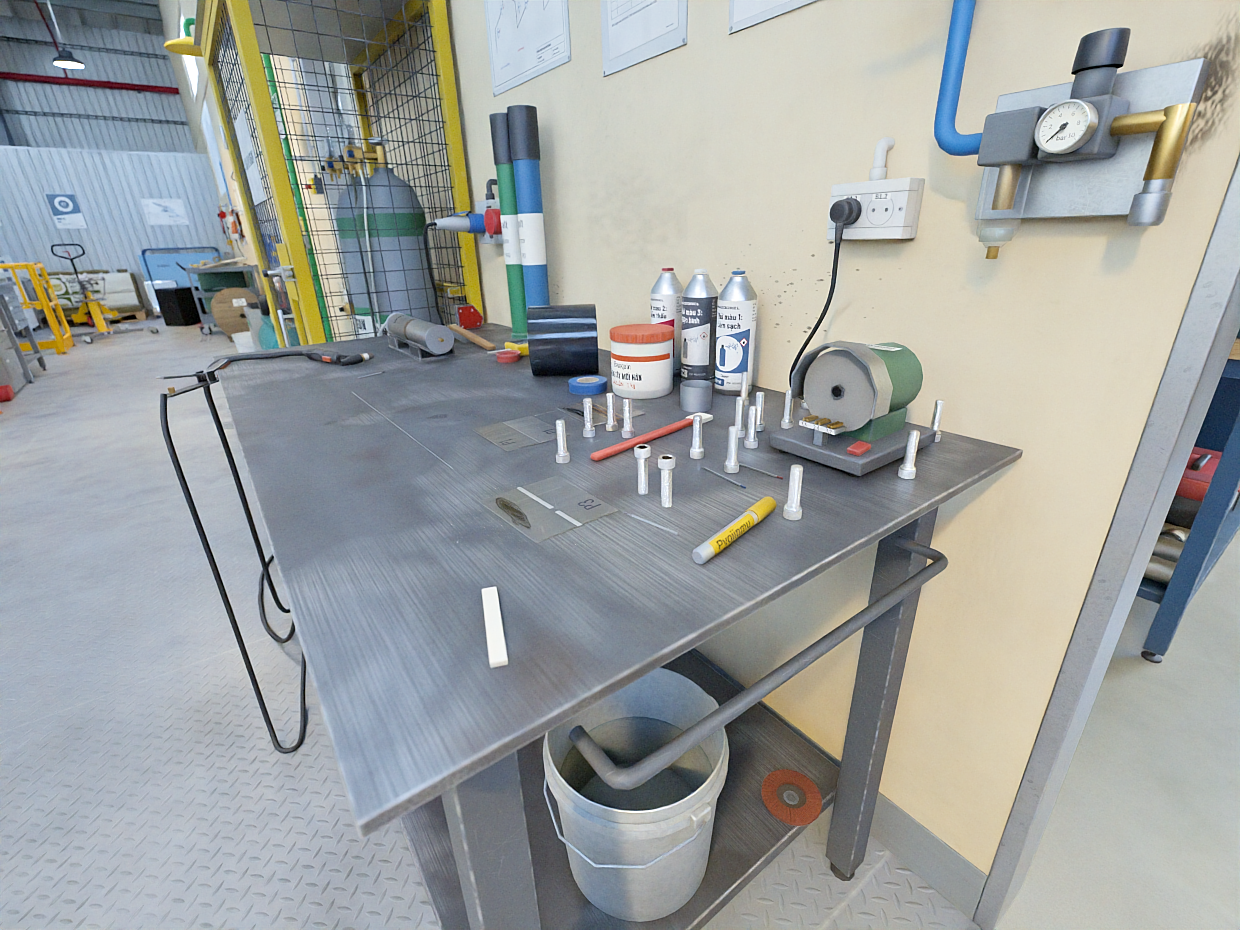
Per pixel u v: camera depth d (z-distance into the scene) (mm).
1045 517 727
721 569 479
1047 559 737
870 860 1067
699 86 997
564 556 506
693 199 1074
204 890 1052
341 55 2213
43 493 2802
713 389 1021
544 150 1437
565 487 641
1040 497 726
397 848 1114
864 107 780
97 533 2389
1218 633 1616
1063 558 722
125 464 3144
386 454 761
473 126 1712
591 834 740
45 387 4984
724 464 670
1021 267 680
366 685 366
